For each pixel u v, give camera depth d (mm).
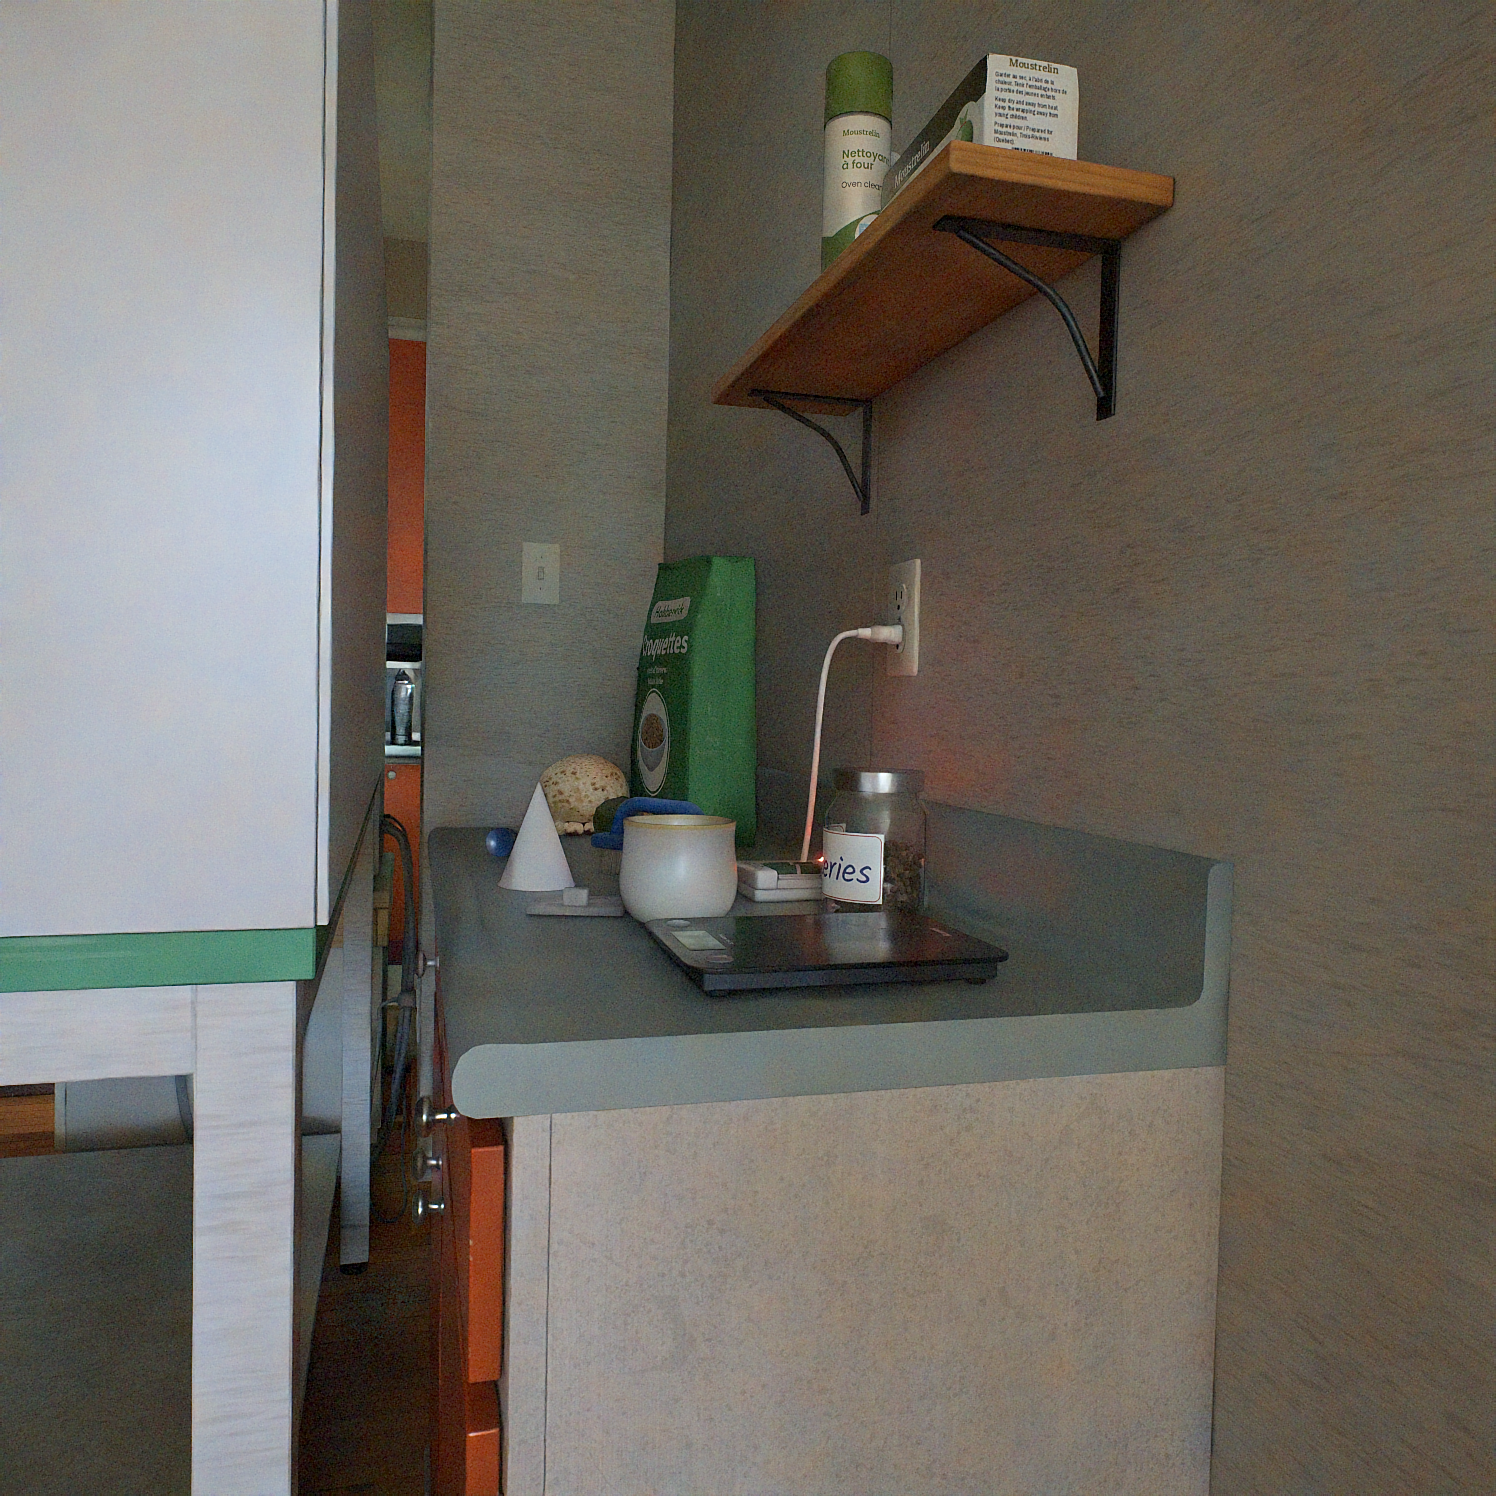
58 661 551
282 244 570
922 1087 648
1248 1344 681
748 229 1747
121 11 547
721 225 1903
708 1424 622
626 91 2243
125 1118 2254
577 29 2214
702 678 1372
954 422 1069
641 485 2281
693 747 1370
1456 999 549
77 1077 574
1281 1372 655
